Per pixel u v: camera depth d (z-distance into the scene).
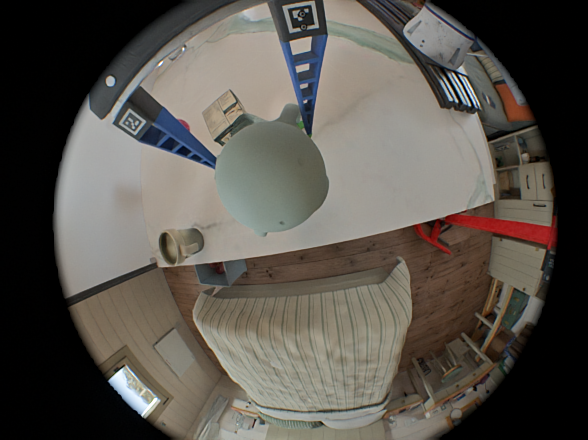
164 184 0.307
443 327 1.071
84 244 0.108
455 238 0.963
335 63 0.228
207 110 0.237
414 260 1.032
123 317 0.611
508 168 0.547
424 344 1.120
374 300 0.660
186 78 0.261
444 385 0.666
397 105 0.229
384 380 0.589
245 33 0.224
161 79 0.267
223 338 0.645
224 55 0.242
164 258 0.231
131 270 0.251
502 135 0.530
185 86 0.265
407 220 0.259
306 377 0.619
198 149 0.086
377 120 0.241
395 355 0.553
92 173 0.130
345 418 0.631
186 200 0.303
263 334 0.622
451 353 0.877
